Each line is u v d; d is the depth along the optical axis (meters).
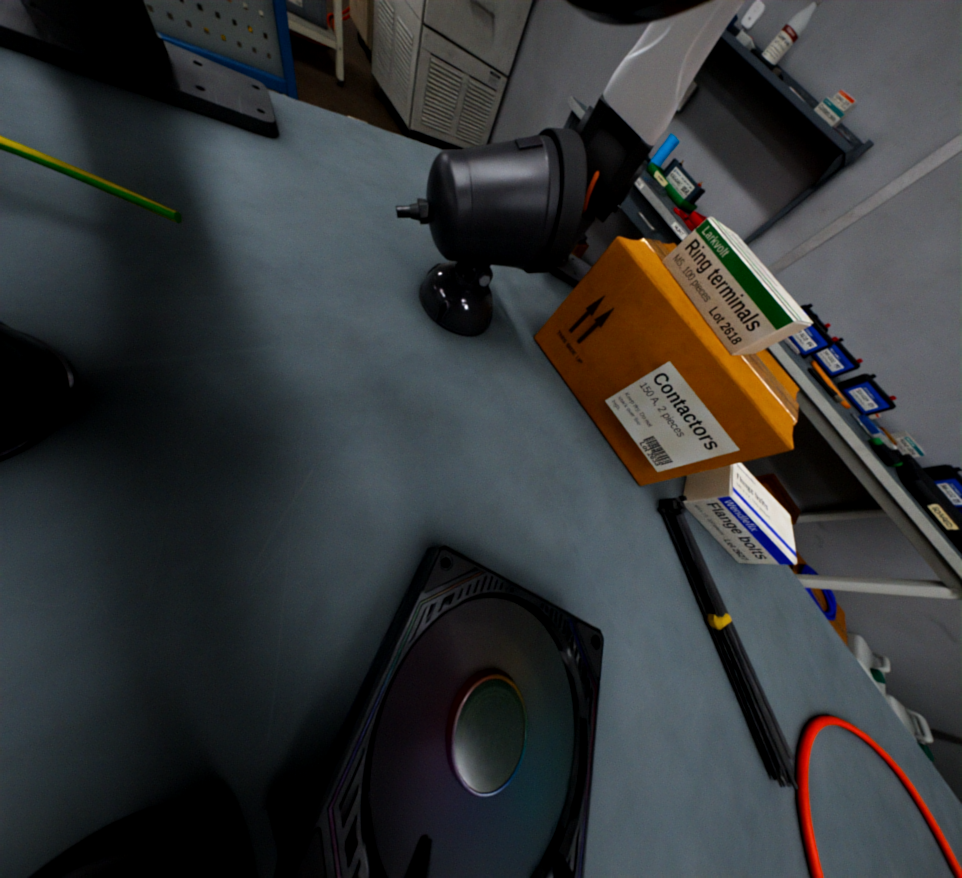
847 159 0.957
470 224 0.159
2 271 0.121
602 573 0.197
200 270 0.160
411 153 0.331
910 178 0.938
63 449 0.107
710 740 0.180
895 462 0.822
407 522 0.153
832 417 0.866
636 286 0.194
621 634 0.183
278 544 0.124
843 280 1.112
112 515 0.106
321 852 0.080
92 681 0.089
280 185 0.215
